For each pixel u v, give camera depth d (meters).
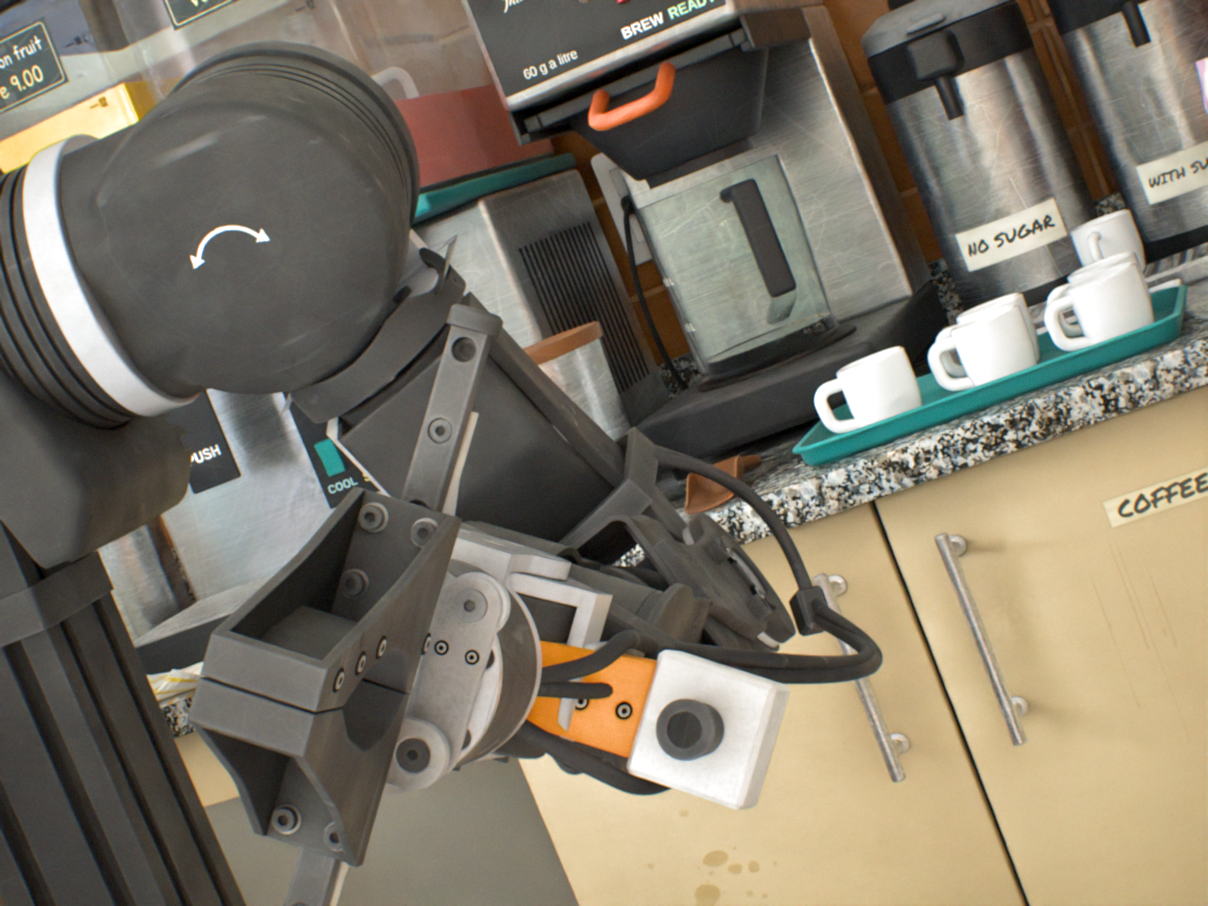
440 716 0.533
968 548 1.606
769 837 1.695
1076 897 1.638
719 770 0.614
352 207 0.729
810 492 1.594
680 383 2.170
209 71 0.778
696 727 0.605
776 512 1.604
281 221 0.728
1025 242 1.953
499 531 0.714
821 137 2.002
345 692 0.459
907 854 1.667
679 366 2.246
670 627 0.699
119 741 0.807
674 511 0.850
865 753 1.660
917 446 1.566
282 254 0.733
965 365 1.614
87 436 0.772
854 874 1.682
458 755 0.534
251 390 0.762
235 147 0.720
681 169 1.867
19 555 0.784
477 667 0.533
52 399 0.762
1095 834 1.624
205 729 0.450
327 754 0.459
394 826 2.479
